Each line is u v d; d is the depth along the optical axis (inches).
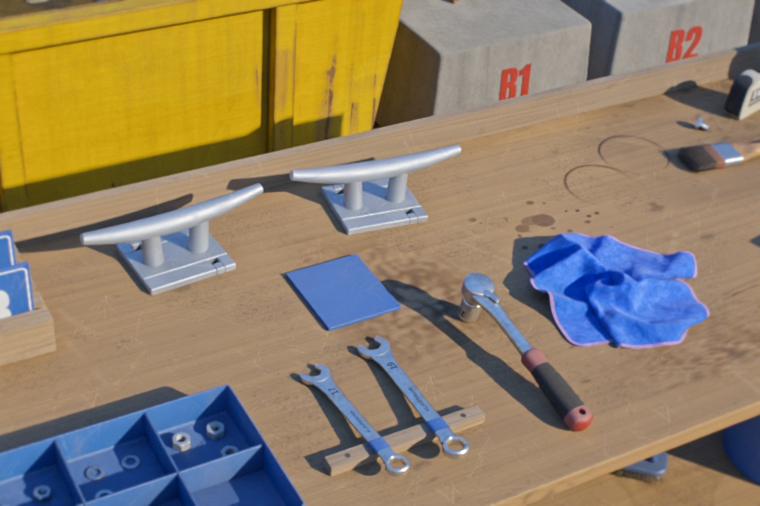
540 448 56.76
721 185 75.18
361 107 115.41
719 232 71.27
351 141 72.62
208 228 65.48
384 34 111.91
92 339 60.44
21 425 55.64
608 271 65.86
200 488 53.09
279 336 61.57
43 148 101.60
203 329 61.58
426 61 121.90
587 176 74.93
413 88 124.96
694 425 58.65
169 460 52.51
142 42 100.51
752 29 144.62
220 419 56.57
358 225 68.69
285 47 106.05
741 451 85.38
